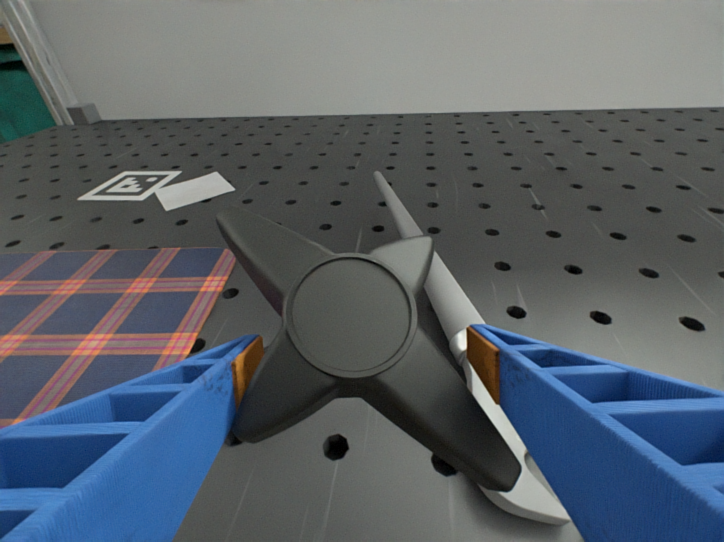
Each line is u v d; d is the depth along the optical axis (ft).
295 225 1.106
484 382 0.276
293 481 0.502
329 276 0.273
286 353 0.242
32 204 1.358
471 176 1.337
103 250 1.039
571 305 0.754
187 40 2.117
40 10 2.147
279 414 0.231
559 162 1.399
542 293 0.790
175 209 1.250
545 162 1.407
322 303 0.262
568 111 1.997
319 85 2.150
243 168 1.581
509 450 0.249
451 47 1.929
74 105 2.388
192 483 0.192
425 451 0.526
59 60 2.309
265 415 0.231
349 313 0.260
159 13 2.055
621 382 0.198
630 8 1.720
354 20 1.926
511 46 1.884
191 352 0.742
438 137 1.747
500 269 0.908
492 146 1.595
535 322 0.721
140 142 1.980
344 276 0.274
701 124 1.679
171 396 0.204
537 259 0.893
